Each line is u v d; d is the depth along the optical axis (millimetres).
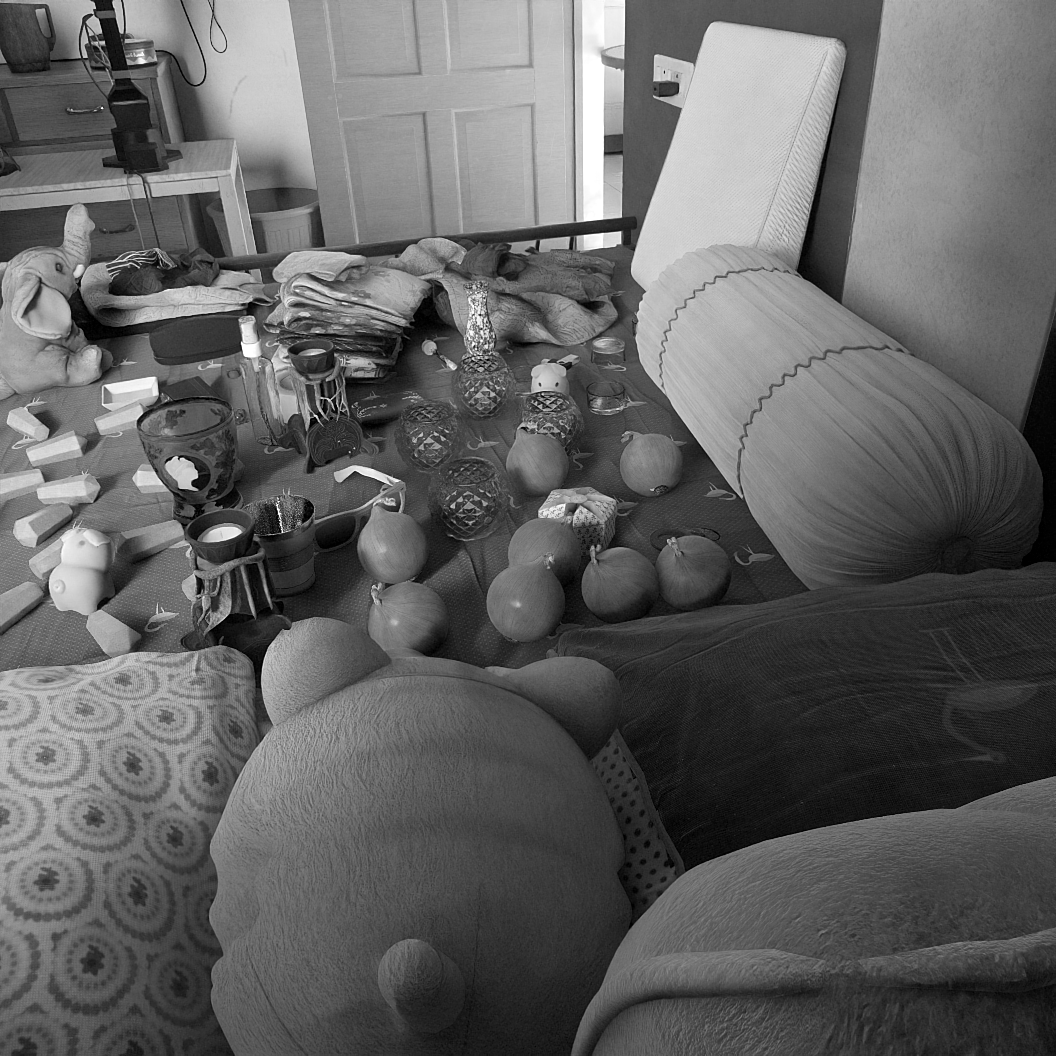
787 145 1420
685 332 1237
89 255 1570
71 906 539
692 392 1191
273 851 547
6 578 1096
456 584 1050
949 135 1106
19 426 1410
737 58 1601
